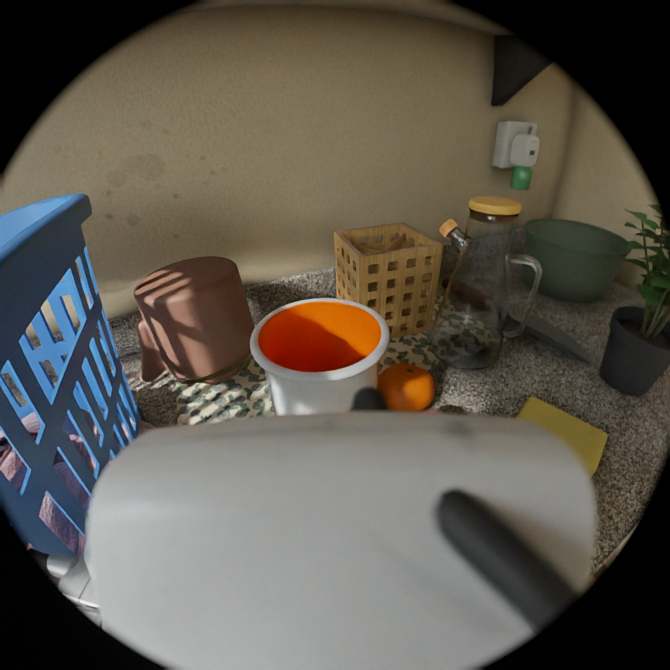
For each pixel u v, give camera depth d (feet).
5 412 0.382
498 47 1.505
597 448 0.909
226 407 1.324
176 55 1.107
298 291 1.869
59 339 1.466
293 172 1.559
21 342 1.076
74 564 0.333
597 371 1.345
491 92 1.696
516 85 1.527
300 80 1.340
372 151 1.650
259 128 1.392
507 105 1.780
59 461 0.960
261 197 1.566
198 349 1.175
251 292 1.757
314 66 1.326
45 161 1.111
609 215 2.025
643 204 1.745
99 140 1.167
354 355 1.162
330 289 1.949
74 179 1.202
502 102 1.681
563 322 1.683
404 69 1.467
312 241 1.799
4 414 0.379
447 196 1.984
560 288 1.832
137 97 1.140
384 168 1.727
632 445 1.008
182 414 1.304
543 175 2.200
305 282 1.855
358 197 1.763
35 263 0.468
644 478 0.889
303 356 1.198
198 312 1.102
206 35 1.104
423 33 1.388
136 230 1.418
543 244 1.796
